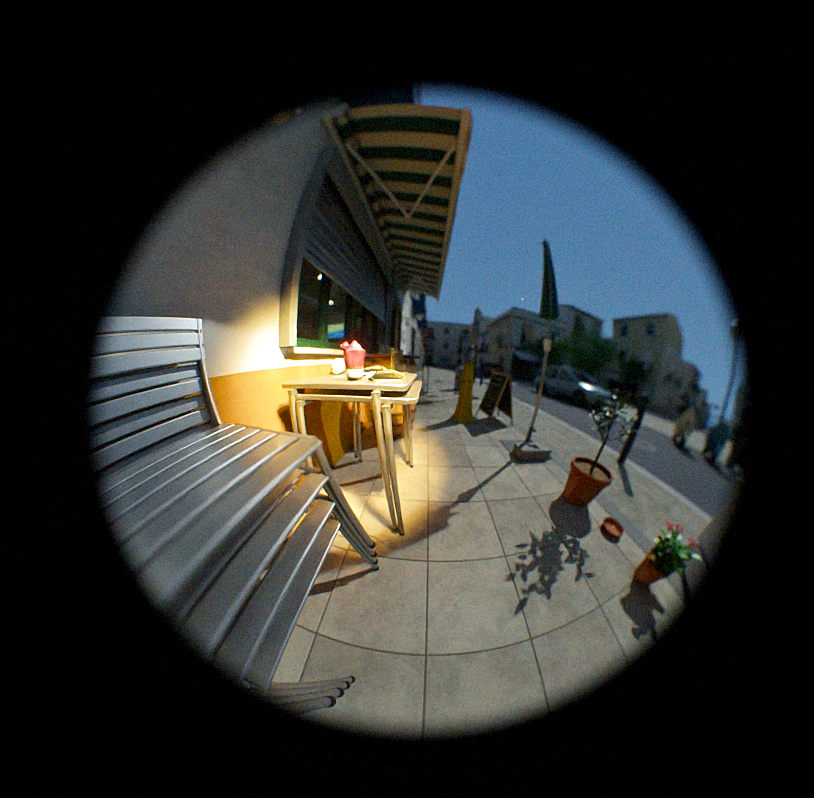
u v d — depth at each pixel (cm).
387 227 126.0
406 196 76.0
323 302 93.2
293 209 31.4
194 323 16.1
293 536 21.0
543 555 50.4
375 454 143.9
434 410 289.0
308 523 24.8
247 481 13.3
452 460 140.9
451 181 53.7
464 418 233.0
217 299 23.2
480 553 58.7
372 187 65.6
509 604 32.8
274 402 60.0
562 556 46.3
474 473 122.9
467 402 229.4
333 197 46.3
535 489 98.8
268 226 26.7
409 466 130.1
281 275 46.0
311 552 24.5
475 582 44.9
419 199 73.0
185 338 14.6
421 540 67.3
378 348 149.9
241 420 42.2
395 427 167.6
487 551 59.3
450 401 363.3
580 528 58.0
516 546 59.2
